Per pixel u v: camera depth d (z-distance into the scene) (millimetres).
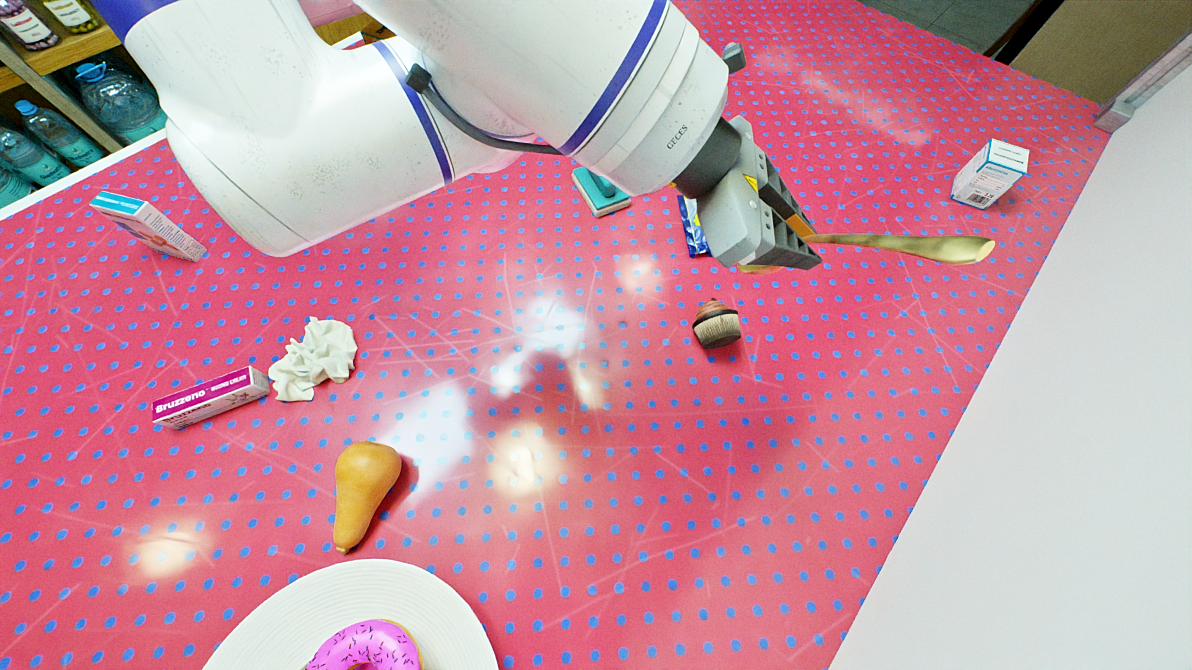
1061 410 436
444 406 585
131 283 660
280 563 500
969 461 508
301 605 448
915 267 702
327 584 455
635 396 597
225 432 564
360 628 394
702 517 531
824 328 649
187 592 486
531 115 239
